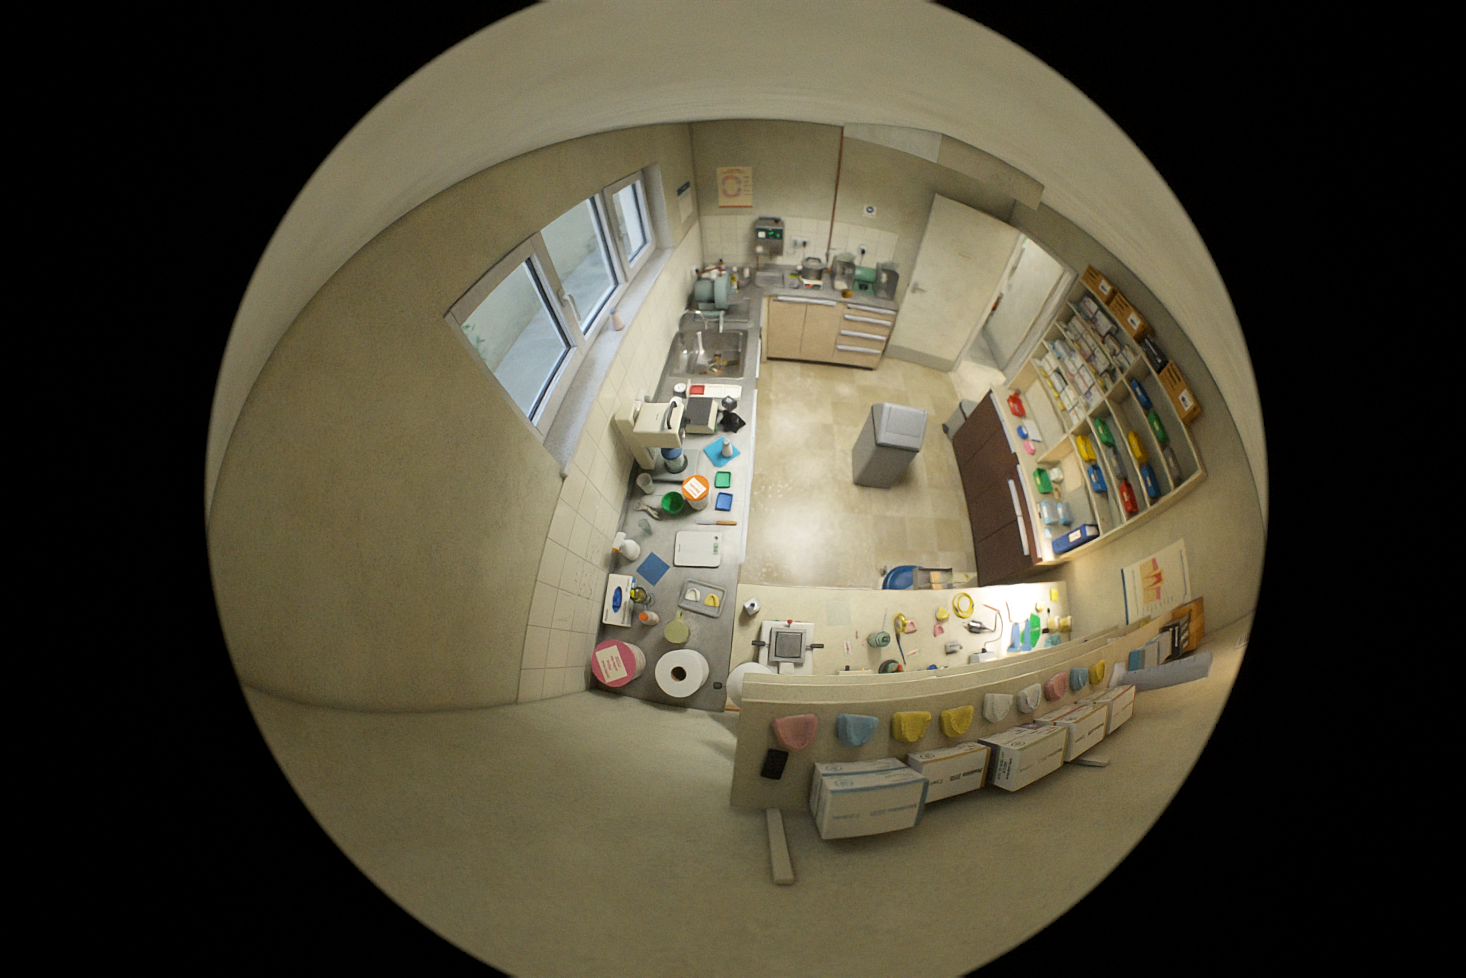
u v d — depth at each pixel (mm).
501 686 671
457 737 360
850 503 2592
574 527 1138
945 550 2371
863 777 350
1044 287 2106
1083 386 1222
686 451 1747
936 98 81
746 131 1448
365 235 115
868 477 2510
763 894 171
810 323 2770
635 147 914
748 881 198
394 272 259
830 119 720
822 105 315
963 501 2554
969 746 384
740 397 1947
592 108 177
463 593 585
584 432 1159
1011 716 414
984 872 103
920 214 1863
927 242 1999
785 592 1537
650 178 1304
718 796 455
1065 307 1155
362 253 160
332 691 152
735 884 191
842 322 2699
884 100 154
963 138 222
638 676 1265
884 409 1988
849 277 2488
